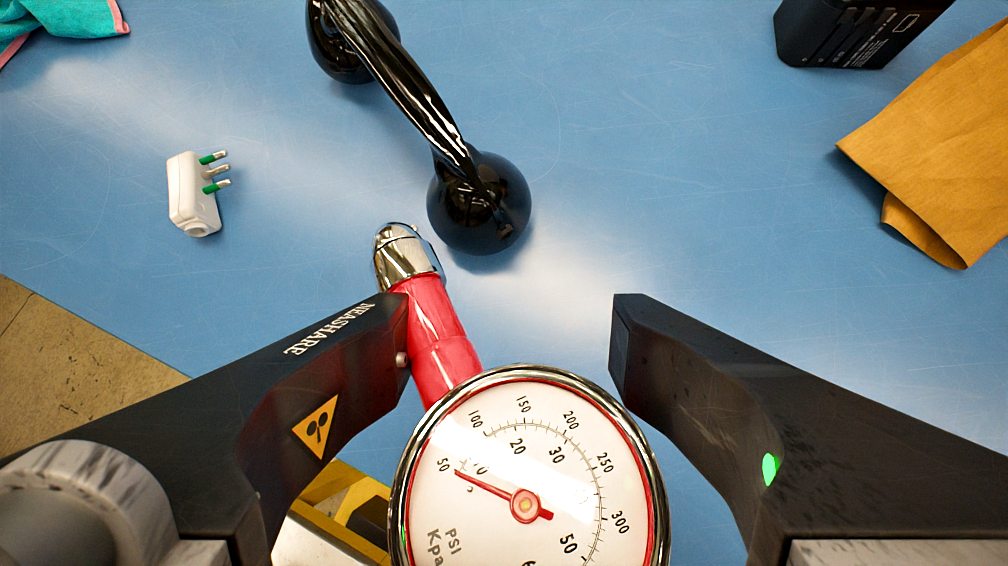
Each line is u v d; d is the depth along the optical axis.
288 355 0.082
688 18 0.301
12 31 0.325
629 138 0.276
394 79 0.204
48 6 0.315
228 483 0.050
